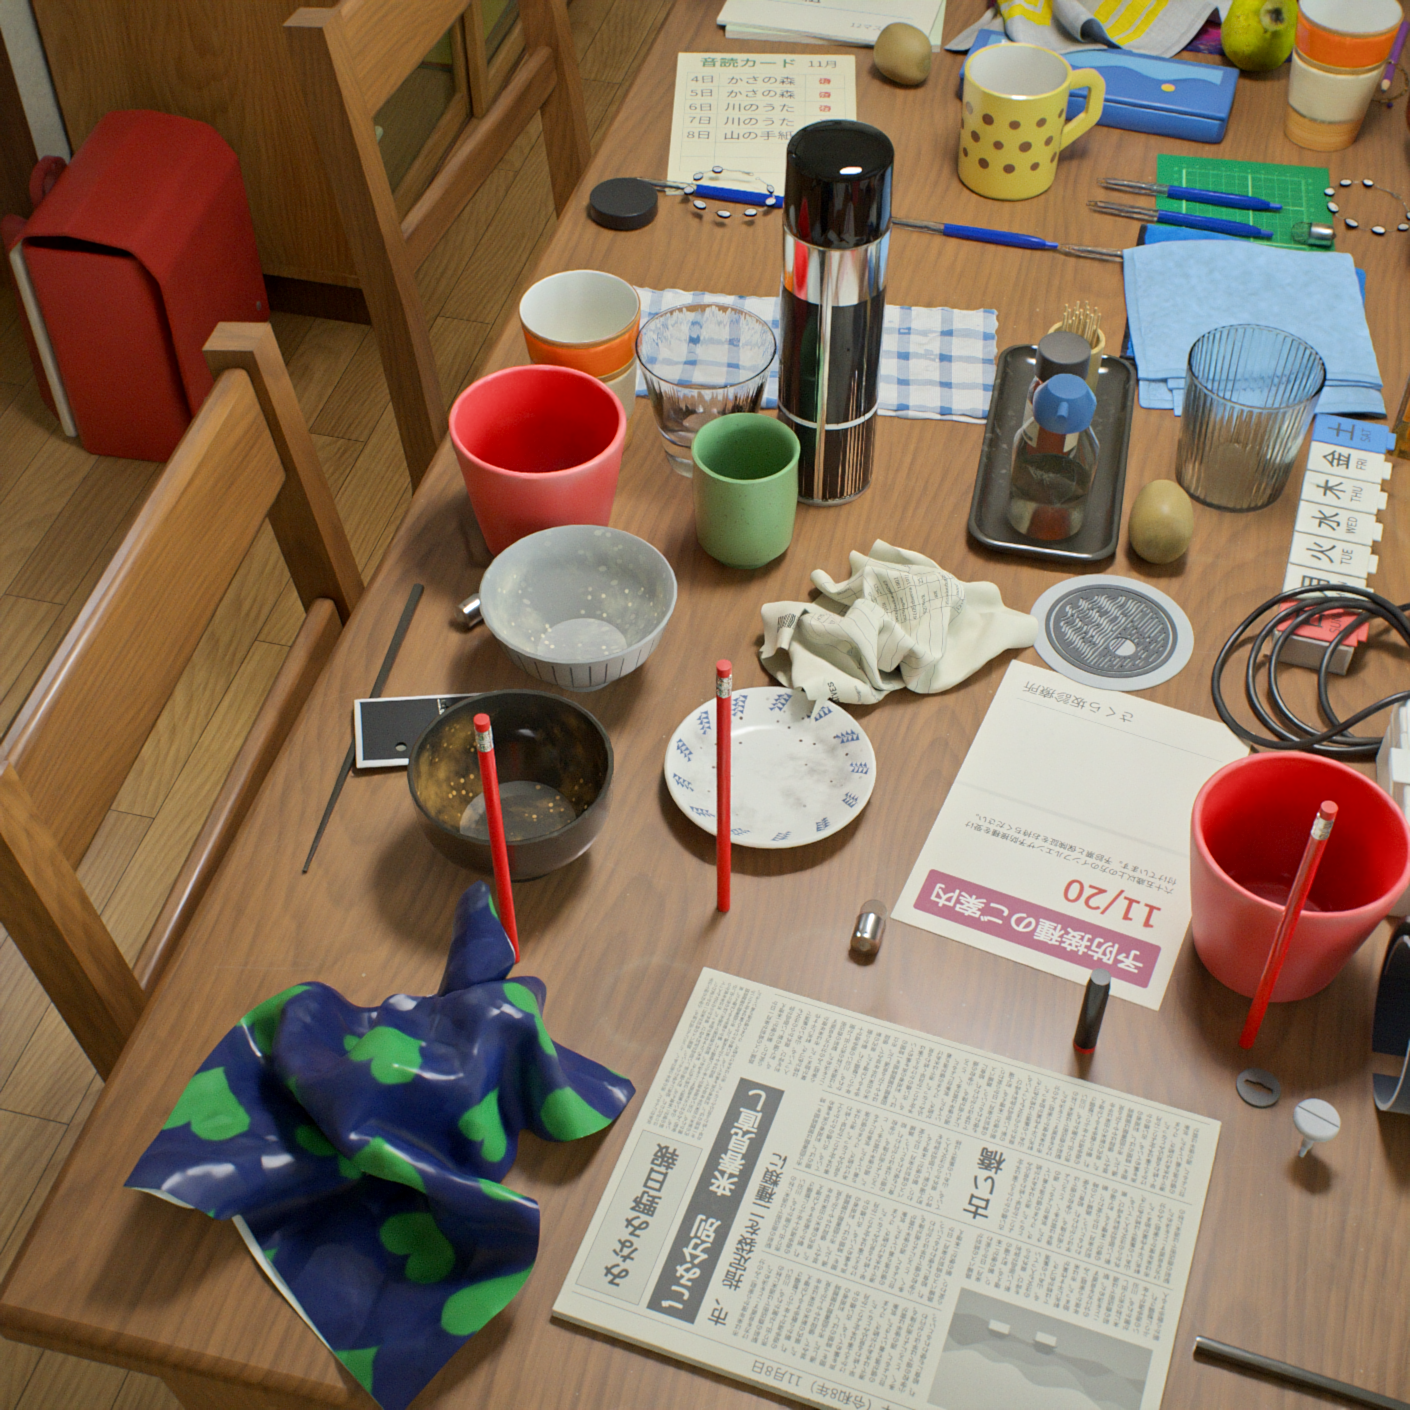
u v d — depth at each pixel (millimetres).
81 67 2351
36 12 2310
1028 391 1292
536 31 1818
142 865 1983
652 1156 968
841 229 1138
